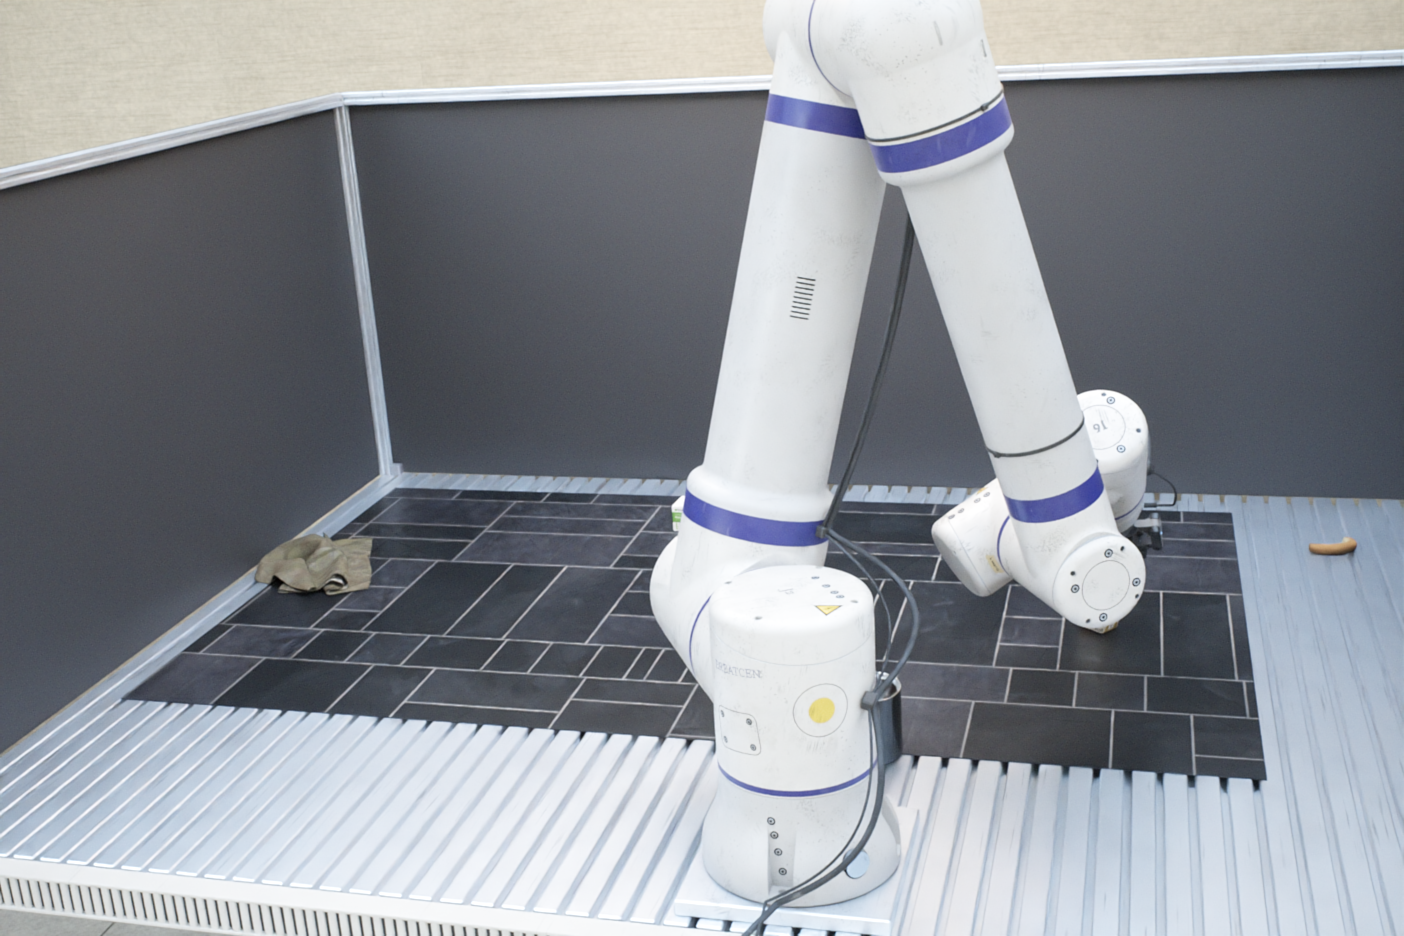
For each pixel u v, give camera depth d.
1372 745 1.810
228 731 2.017
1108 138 2.475
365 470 2.919
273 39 2.981
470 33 2.884
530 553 2.539
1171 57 2.607
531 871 1.669
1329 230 2.436
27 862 1.753
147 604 2.284
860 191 1.572
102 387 2.172
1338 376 2.500
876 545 2.481
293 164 2.644
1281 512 2.515
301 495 2.698
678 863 1.666
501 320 2.834
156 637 2.307
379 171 2.803
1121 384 2.590
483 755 1.929
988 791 1.766
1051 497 1.585
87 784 1.907
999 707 1.948
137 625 2.262
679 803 1.782
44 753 1.990
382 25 2.920
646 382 2.801
